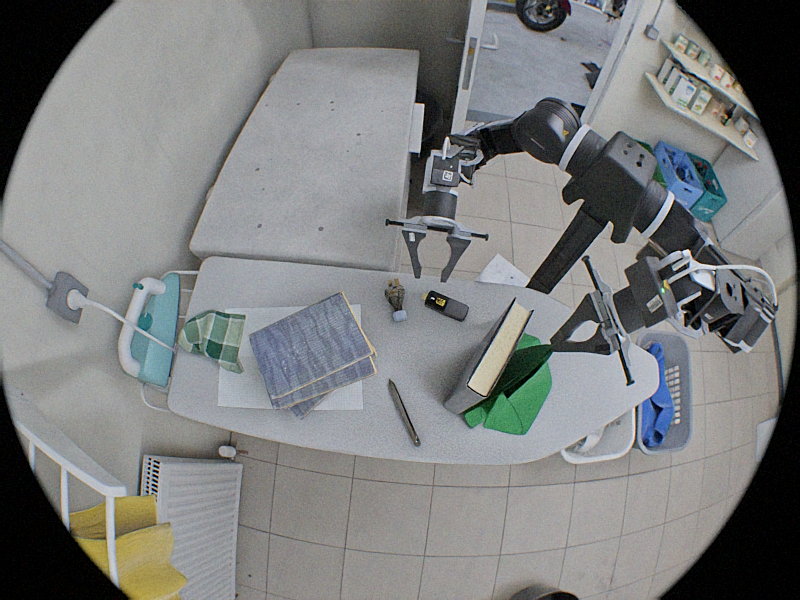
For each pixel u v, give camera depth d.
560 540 1.235
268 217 0.871
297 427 0.644
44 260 0.423
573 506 1.303
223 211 0.880
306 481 1.364
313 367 0.609
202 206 1.043
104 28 0.385
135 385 0.752
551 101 0.561
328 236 0.848
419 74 1.931
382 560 1.223
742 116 1.326
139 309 0.616
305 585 1.151
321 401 0.650
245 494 1.320
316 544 1.245
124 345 0.571
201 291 0.754
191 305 0.739
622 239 0.555
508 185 2.016
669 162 1.804
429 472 1.394
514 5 3.116
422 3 1.466
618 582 1.084
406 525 1.295
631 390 0.672
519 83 2.508
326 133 0.998
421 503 1.337
